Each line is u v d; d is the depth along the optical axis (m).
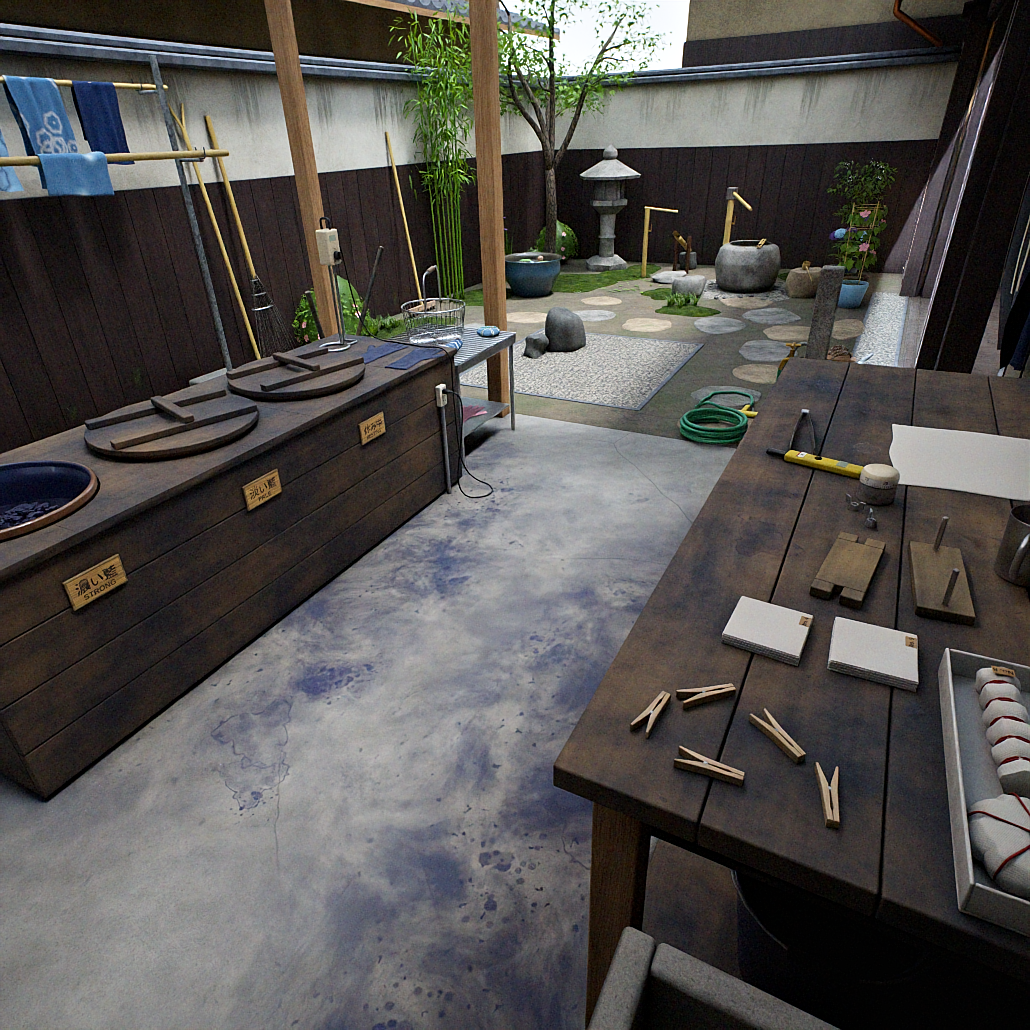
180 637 1.975
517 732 1.880
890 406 1.711
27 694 1.630
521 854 1.569
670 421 3.792
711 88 7.043
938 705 0.851
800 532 1.208
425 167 6.099
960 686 0.872
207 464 1.961
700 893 1.228
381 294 5.910
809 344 3.197
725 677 0.900
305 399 2.415
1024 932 0.616
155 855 1.599
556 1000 1.312
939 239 5.856
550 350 4.991
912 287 6.085
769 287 6.629
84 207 3.679
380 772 1.777
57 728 1.710
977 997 1.086
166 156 3.481
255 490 2.097
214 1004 1.329
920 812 0.724
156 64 3.538
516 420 3.873
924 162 6.535
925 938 0.646
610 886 0.884
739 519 1.253
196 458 1.999
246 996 1.338
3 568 1.515
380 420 2.570
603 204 7.335
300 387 2.411
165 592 1.899
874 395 1.781
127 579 1.781
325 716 1.952
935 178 5.694
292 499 2.257
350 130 5.239
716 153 7.261
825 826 0.710
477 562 2.616
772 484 1.369
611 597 2.401
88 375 3.864
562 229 7.885
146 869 1.571
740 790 0.749
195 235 3.910
